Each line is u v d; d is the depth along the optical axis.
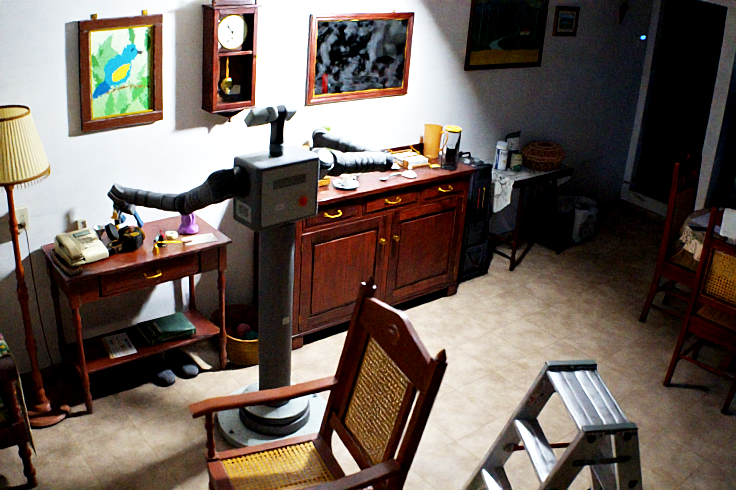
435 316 4.484
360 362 2.514
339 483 2.151
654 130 6.321
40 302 3.383
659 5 5.793
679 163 4.149
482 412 3.620
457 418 3.563
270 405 3.307
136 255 3.249
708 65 6.818
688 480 3.179
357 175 4.029
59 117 3.113
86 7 2.992
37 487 2.830
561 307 4.704
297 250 3.769
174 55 3.371
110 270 3.107
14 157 2.640
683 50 6.181
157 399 3.501
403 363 2.260
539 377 2.653
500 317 4.528
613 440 2.317
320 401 3.535
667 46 5.994
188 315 3.854
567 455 2.314
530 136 5.378
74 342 3.508
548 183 5.755
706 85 6.932
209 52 3.404
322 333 4.206
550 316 4.583
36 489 2.818
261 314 3.132
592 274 5.203
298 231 3.726
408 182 4.073
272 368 3.219
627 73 5.946
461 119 4.826
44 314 3.420
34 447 2.809
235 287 4.147
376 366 2.424
